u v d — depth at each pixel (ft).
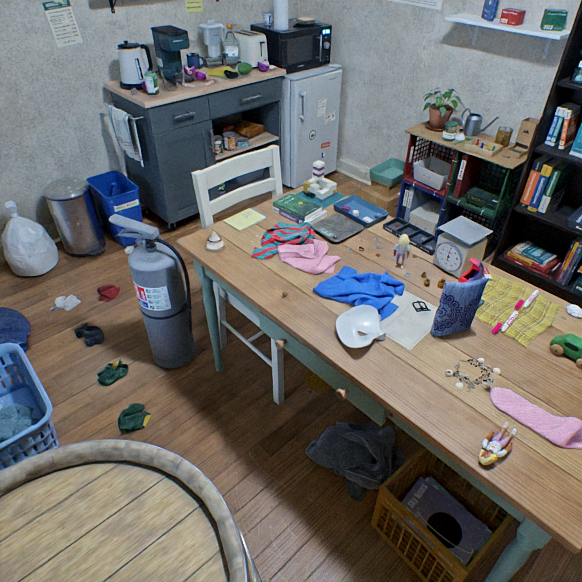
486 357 4.335
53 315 8.119
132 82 8.589
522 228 9.582
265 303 4.862
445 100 9.751
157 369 7.225
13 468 2.926
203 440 6.284
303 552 5.217
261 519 5.490
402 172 10.881
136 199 9.334
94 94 9.107
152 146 8.789
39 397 6.174
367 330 4.570
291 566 5.104
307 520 5.492
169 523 2.786
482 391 4.027
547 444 3.638
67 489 2.934
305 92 10.191
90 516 2.809
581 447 3.606
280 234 5.812
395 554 5.220
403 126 10.784
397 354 4.343
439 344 4.454
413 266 5.421
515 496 3.308
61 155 9.213
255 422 6.530
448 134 8.816
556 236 9.138
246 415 6.606
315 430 6.438
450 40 9.130
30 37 7.949
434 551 4.584
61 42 8.301
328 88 10.885
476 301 4.324
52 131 8.891
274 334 4.888
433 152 10.273
